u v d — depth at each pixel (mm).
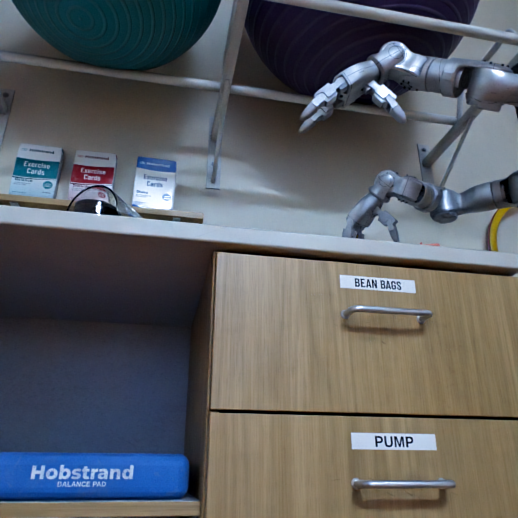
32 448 1054
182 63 1568
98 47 1150
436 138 1661
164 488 694
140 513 652
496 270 868
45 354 1131
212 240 764
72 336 1158
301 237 797
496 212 1537
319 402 715
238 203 1413
